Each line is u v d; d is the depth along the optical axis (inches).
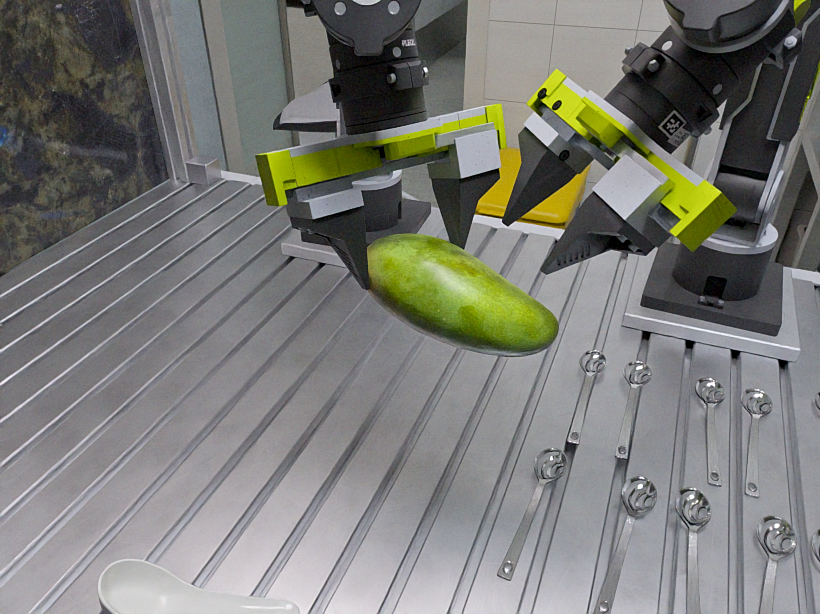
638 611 19.00
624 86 16.41
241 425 25.15
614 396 26.42
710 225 14.78
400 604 19.17
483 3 67.69
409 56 16.84
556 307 31.58
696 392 26.08
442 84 160.12
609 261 35.11
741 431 24.86
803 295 32.36
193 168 42.90
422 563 20.26
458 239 19.66
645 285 30.71
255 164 110.25
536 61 69.11
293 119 82.19
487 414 25.59
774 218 66.77
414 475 23.10
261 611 18.70
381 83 16.46
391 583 19.73
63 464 23.87
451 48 189.02
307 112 86.25
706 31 13.27
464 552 20.57
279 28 109.47
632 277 33.78
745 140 26.26
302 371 27.76
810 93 25.04
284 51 111.41
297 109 87.26
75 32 35.32
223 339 29.59
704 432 24.79
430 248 18.08
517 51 69.24
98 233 37.85
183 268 34.66
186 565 20.25
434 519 21.63
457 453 24.57
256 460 23.70
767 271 31.68
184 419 25.43
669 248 33.56
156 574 19.24
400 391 26.69
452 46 187.94
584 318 30.83
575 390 26.71
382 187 33.95
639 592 19.48
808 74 24.09
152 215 39.72
